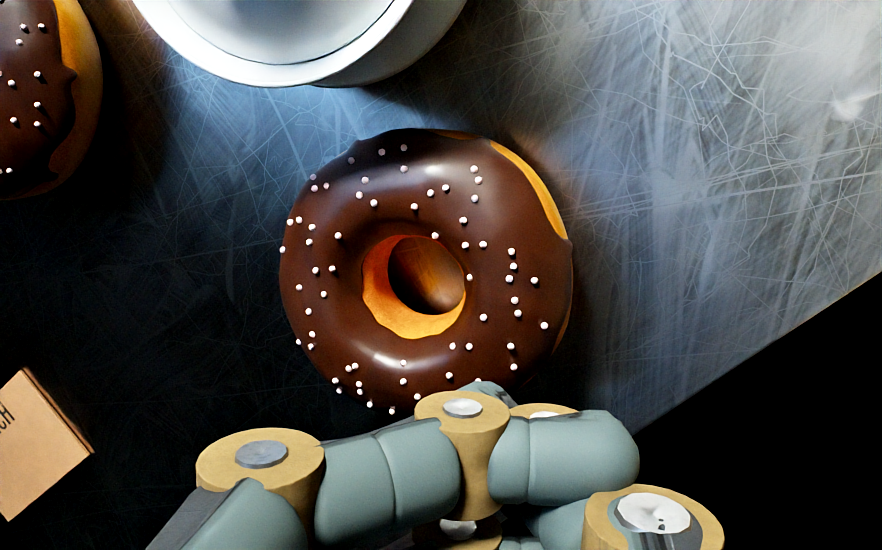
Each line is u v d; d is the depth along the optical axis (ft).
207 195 0.890
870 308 2.727
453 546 0.311
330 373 0.750
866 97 0.647
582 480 0.291
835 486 3.688
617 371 0.793
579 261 0.771
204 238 0.910
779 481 3.770
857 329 3.440
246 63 0.611
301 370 0.922
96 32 0.872
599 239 0.757
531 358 0.697
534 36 0.719
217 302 0.932
